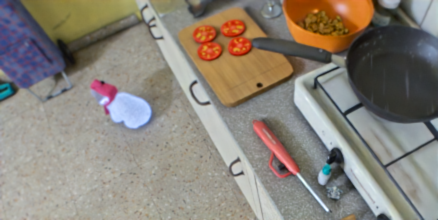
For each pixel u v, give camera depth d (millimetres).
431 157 584
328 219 610
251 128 676
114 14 1826
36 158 1622
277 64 715
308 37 658
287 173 627
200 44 735
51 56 1557
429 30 742
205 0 761
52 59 1573
